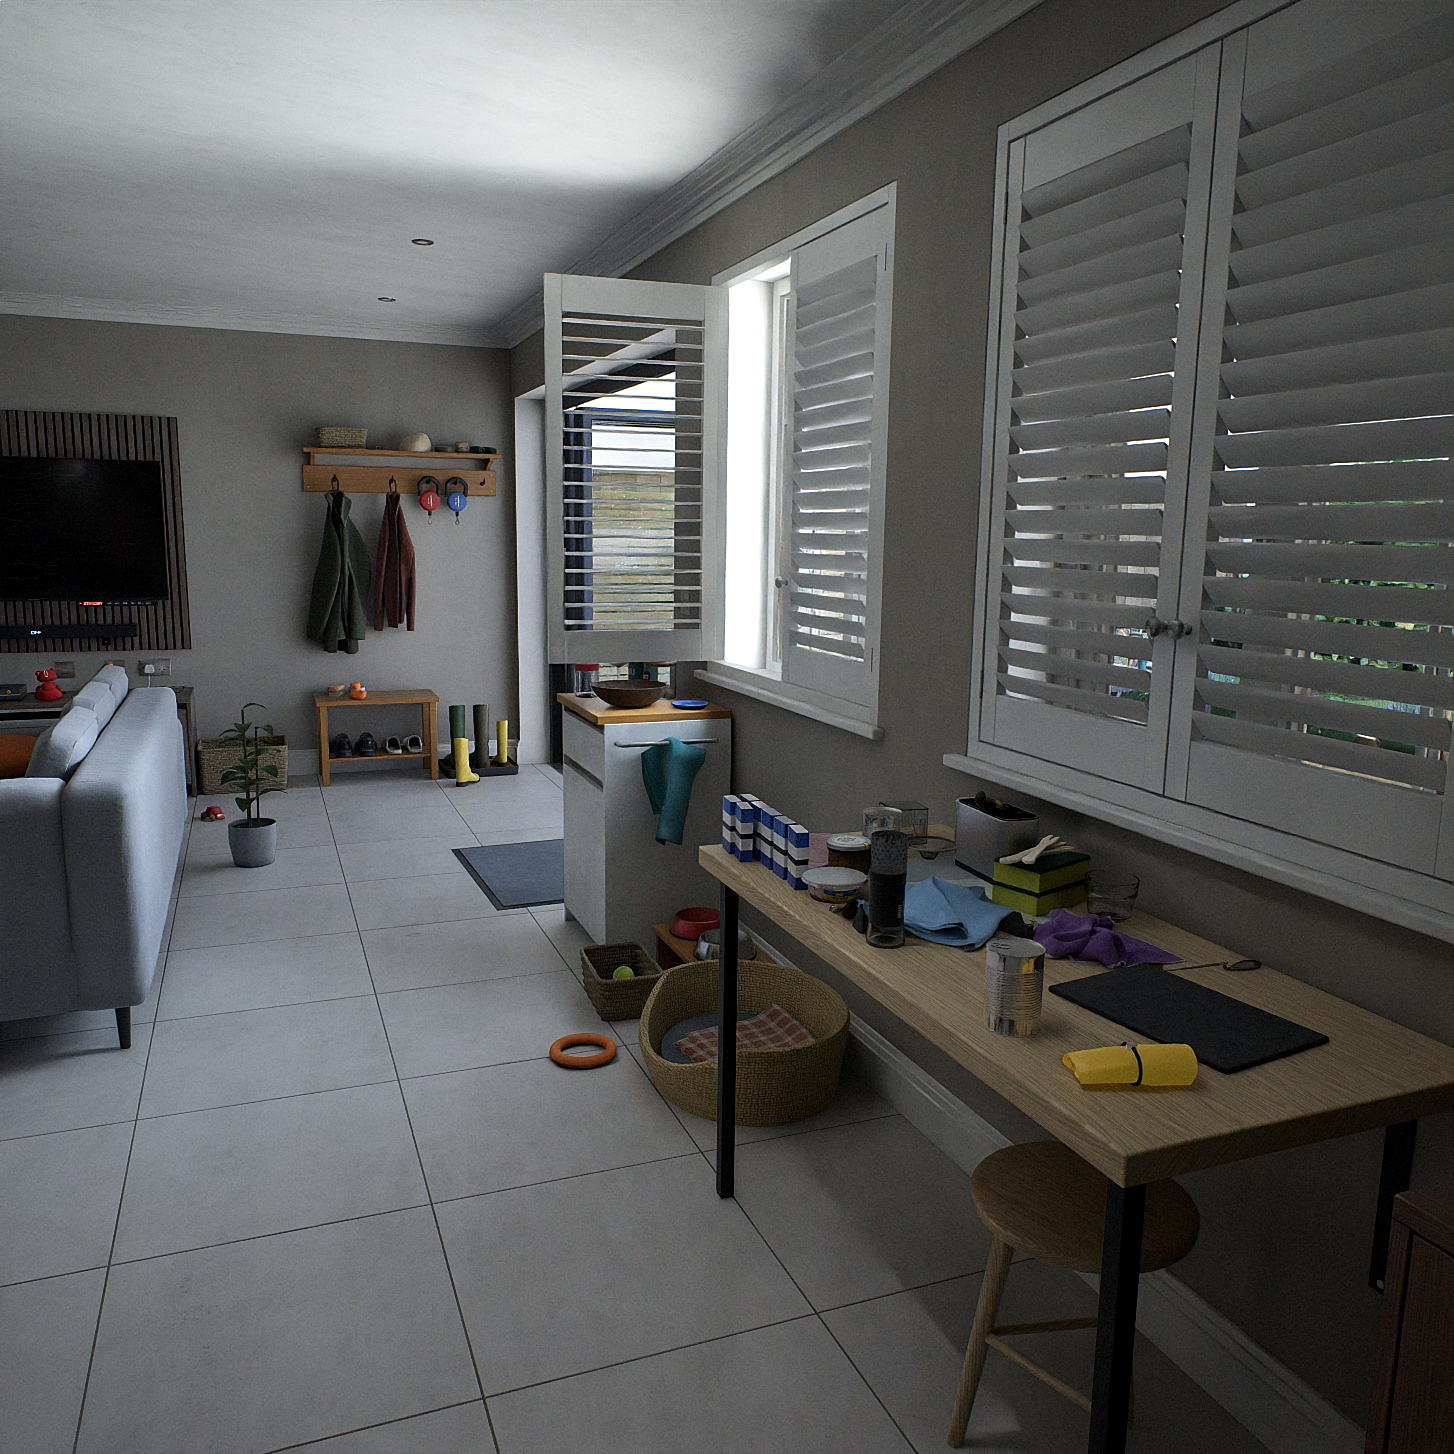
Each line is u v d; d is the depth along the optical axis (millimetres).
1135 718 2124
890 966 1780
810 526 3305
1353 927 1683
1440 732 1554
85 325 5942
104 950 3069
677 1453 1828
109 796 3016
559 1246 2348
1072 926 1858
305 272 5159
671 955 3813
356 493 6545
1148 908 2074
